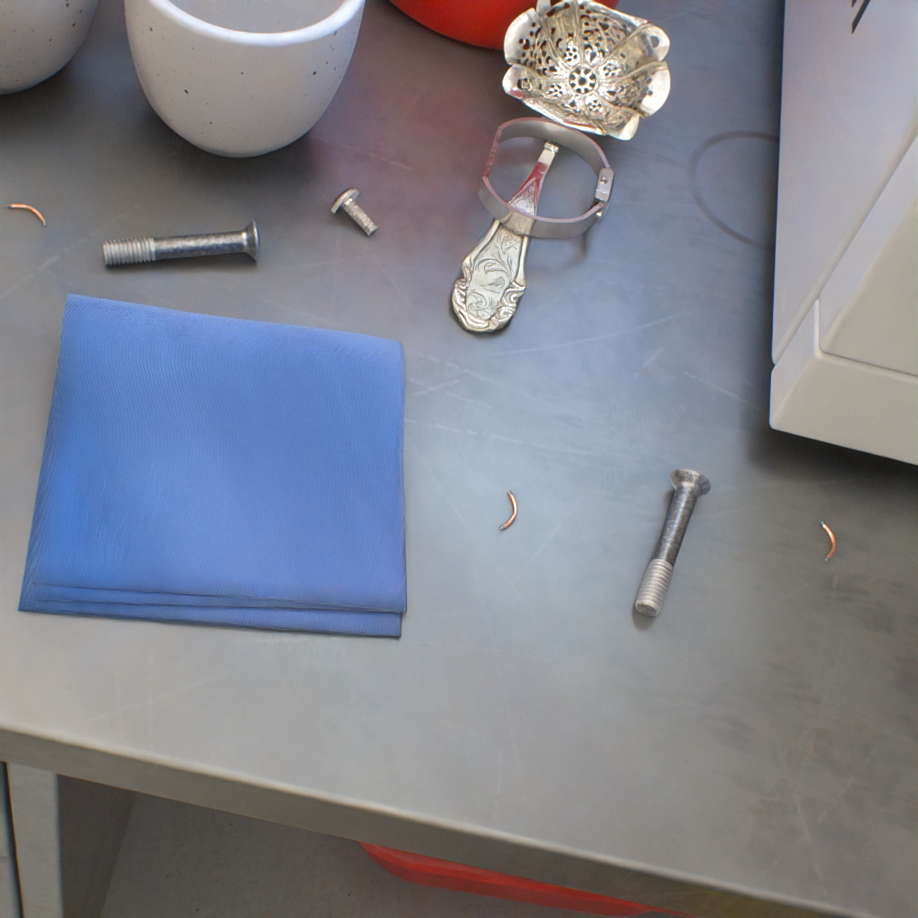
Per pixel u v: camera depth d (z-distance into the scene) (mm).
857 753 519
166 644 490
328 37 555
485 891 1153
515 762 492
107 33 639
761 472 579
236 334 539
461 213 623
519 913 1168
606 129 651
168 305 566
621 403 584
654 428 580
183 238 572
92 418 520
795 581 554
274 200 606
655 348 603
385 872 1165
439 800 479
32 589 488
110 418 521
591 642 522
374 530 524
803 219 593
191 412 526
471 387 573
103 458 516
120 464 517
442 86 663
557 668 514
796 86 656
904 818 509
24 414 527
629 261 627
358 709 491
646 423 581
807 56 650
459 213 622
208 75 554
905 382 539
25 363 539
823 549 564
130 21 564
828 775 512
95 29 639
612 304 611
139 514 508
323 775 476
